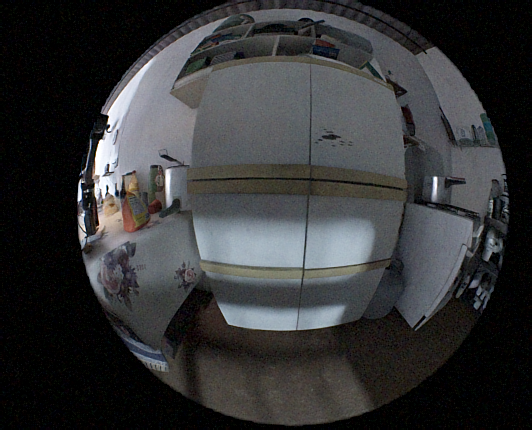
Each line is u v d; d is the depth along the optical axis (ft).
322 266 1.498
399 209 1.424
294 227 1.410
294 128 1.197
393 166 1.338
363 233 1.445
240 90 1.041
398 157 1.316
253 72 0.985
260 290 1.573
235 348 1.423
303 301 1.667
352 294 1.721
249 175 1.209
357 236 1.447
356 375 0.763
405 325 1.511
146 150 1.866
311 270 1.478
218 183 1.200
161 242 0.810
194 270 1.310
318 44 0.987
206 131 1.120
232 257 1.443
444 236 1.273
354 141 1.255
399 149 1.293
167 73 1.196
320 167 1.237
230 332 1.790
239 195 1.302
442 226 1.350
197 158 1.177
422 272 1.657
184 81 0.942
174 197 1.434
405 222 2.430
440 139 2.305
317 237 1.410
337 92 1.113
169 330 0.916
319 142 1.242
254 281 1.534
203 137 1.132
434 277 1.294
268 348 1.580
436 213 1.524
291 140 1.222
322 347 1.612
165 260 0.838
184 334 1.219
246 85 1.030
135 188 1.268
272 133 1.194
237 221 1.357
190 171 1.142
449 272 0.957
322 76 1.051
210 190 1.207
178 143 2.007
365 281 1.681
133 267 0.410
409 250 2.192
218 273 1.416
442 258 1.224
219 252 1.421
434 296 1.108
